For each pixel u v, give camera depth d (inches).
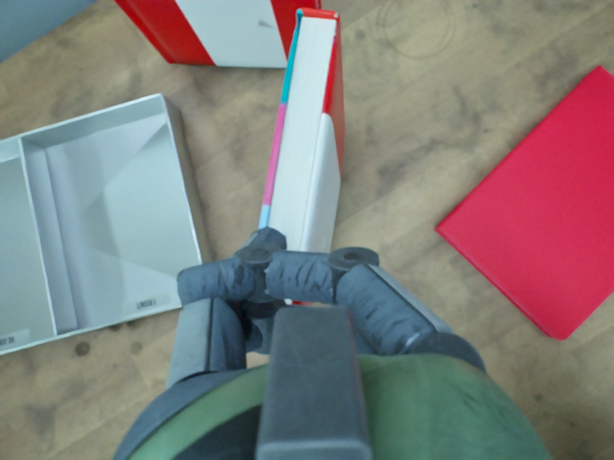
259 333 6.28
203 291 5.70
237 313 6.11
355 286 5.20
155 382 16.90
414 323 4.33
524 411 15.62
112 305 17.19
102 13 18.75
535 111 16.69
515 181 15.75
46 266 16.33
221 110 17.82
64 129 17.05
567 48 16.83
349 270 5.47
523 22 17.09
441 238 16.51
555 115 15.87
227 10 13.81
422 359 3.64
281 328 3.00
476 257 15.60
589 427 15.38
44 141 17.59
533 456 3.05
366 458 2.16
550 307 15.20
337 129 11.37
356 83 17.43
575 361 15.64
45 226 16.88
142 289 17.15
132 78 18.32
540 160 15.75
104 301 17.23
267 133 17.54
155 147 17.71
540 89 16.76
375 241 16.72
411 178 16.84
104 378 17.10
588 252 15.28
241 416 2.79
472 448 2.92
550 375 15.67
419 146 16.95
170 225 17.32
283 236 8.06
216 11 13.90
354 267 5.49
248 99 17.77
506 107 16.80
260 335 6.29
